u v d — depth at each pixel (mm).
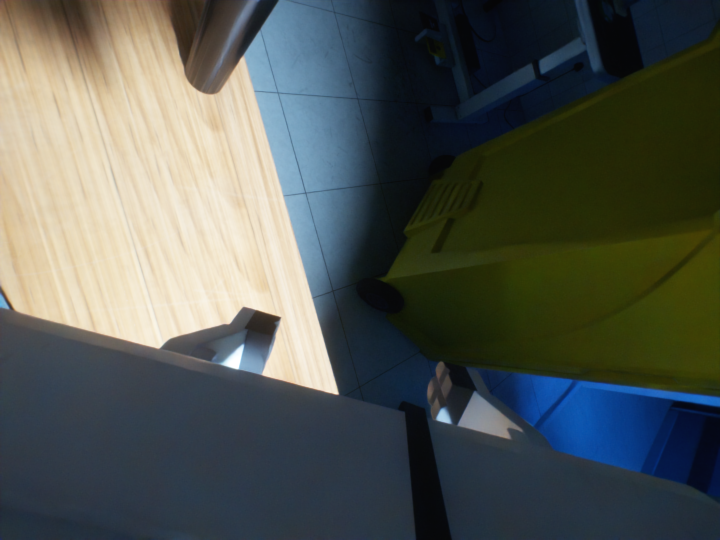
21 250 195
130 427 61
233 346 112
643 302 770
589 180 924
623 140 940
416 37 1744
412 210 1710
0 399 58
